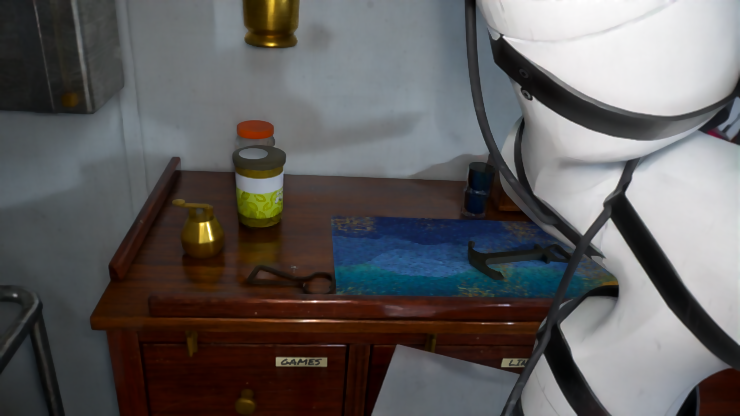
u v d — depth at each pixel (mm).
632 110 256
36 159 1094
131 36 1005
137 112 1063
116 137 1086
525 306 760
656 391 379
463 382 691
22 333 756
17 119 1056
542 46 245
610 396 393
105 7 923
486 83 1095
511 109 1123
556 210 384
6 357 716
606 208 349
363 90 1082
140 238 856
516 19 242
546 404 435
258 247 888
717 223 306
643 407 390
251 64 1044
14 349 734
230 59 1037
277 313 733
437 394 670
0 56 842
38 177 1110
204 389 799
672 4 220
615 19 223
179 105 1068
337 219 987
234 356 776
